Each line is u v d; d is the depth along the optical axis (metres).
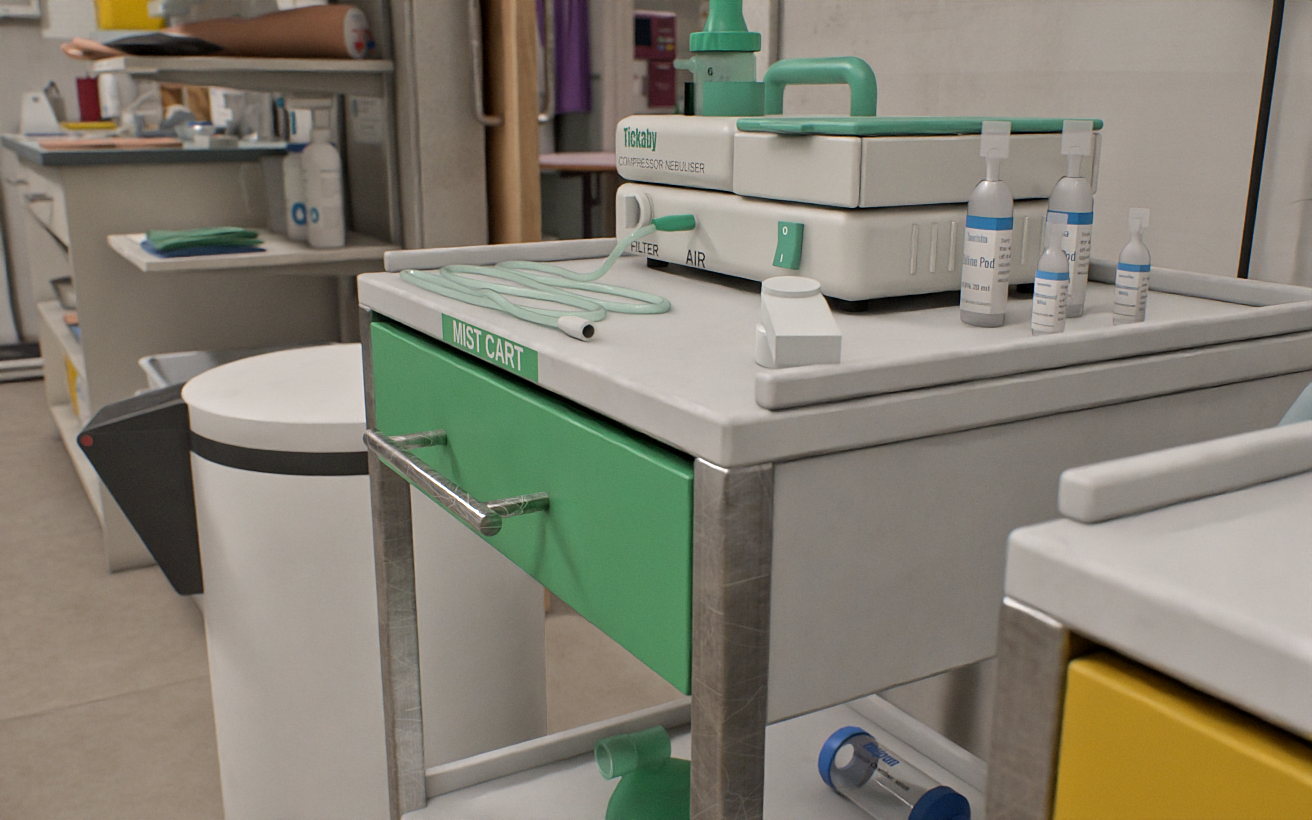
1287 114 0.774
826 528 0.501
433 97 2.109
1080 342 0.550
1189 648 0.295
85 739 1.896
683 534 0.500
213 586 1.162
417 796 0.937
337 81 2.148
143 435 1.142
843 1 1.122
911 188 0.668
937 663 0.554
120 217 2.415
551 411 0.596
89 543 2.732
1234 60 0.800
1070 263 0.666
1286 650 0.274
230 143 2.492
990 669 1.070
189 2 3.212
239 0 3.096
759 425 0.470
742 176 0.734
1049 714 0.338
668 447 0.850
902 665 0.543
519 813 0.935
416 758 0.929
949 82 1.021
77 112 4.559
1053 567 0.330
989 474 0.543
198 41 2.020
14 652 2.193
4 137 3.218
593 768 0.998
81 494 3.070
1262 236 0.799
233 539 1.118
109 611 2.369
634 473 0.529
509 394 0.638
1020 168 0.705
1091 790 0.328
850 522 0.507
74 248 2.386
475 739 1.189
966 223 0.647
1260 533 0.339
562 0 4.594
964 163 0.683
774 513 0.486
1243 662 0.283
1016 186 0.707
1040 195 0.719
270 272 2.165
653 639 0.534
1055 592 0.330
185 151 2.436
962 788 0.970
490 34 2.144
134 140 2.504
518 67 2.073
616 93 4.617
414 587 0.895
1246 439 0.381
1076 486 0.345
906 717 1.040
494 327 0.648
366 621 1.111
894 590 0.529
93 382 2.459
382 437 0.708
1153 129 0.859
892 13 1.069
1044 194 0.720
